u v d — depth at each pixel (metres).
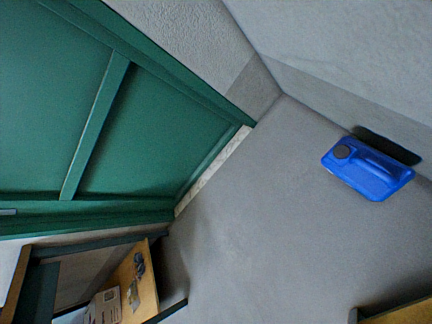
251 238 0.860
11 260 0.818
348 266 0.586
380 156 0.437
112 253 1.266
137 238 1.171
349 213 0.613
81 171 0.743
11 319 0.621
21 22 0.417
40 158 0.659
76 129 0.647
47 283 0.787
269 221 0.813
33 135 0.595
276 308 0.715
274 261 0.759
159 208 1.273
